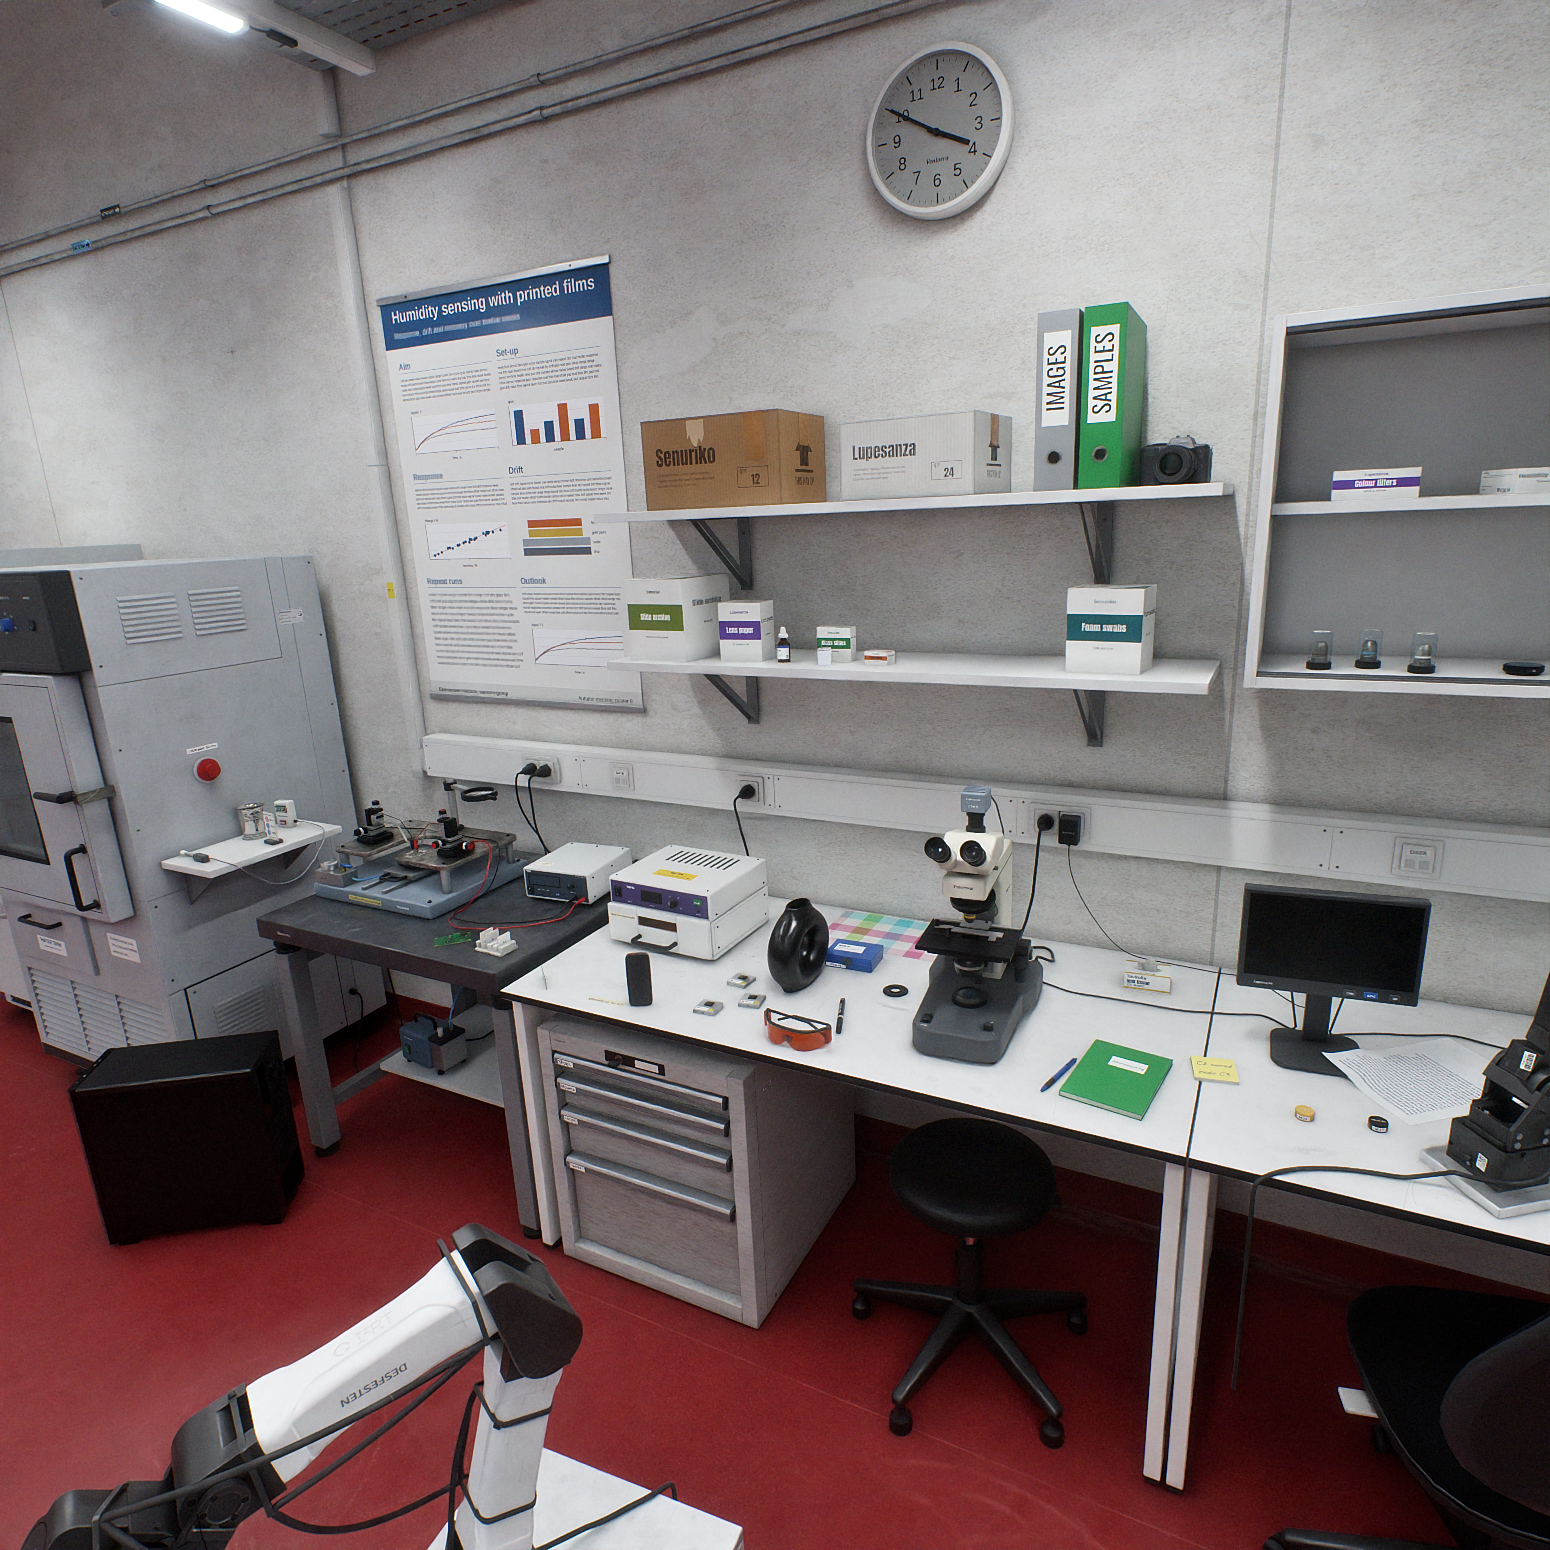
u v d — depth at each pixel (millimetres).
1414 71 1694
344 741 3457
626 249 2470
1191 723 2134
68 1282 2456
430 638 3129
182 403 3399
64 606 2558
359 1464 1941
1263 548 1691
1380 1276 2246
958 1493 1832
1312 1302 2228
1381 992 1779
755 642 2320
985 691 2330
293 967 2747
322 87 2728
